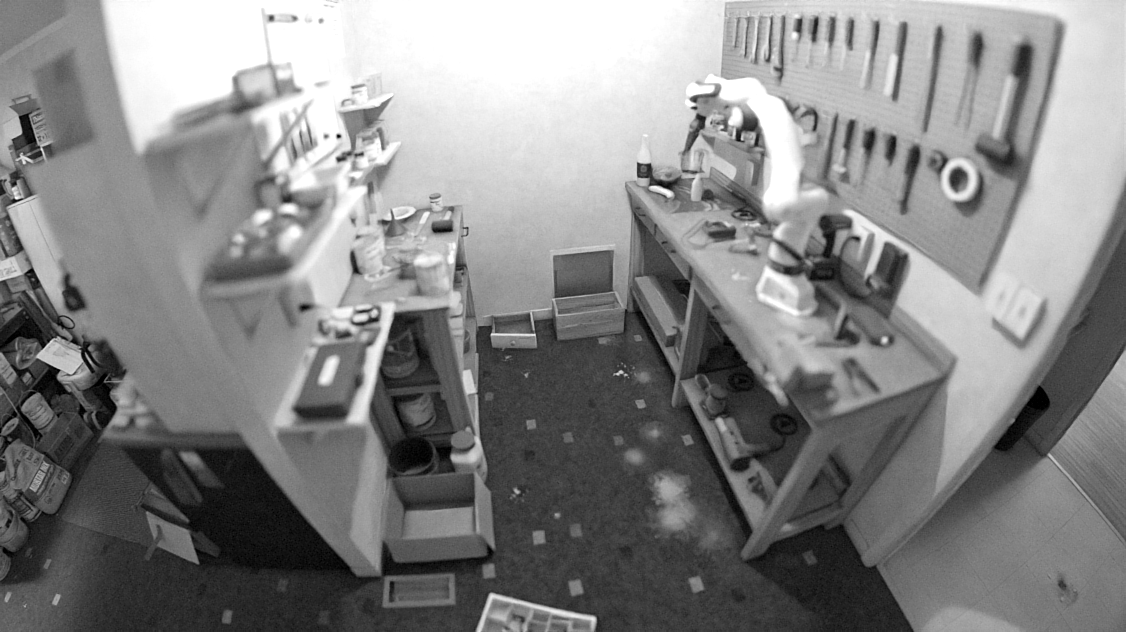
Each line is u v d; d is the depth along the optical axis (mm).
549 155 2295
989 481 1507
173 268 657
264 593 1242
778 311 1339
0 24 780
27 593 810
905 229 1148
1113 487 1204
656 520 1633
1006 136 739
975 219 881
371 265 1687
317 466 1135
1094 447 1455
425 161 2183
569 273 2675
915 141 1047
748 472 1587
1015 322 768
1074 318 643
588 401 2228
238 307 855
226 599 1178
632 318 2841
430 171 2217
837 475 1468
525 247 2561
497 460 1912
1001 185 783
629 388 2302
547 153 2287
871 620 1133
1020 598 989
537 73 2051
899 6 960
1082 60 494
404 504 1664
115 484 1486
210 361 782
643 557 1494
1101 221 528
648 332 2711
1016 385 780
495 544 1550
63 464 1434
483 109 2100
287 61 923
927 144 1004
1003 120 715
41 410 1439
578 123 2228
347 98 1703
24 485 1101
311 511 1119
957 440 981
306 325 1225
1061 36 525
